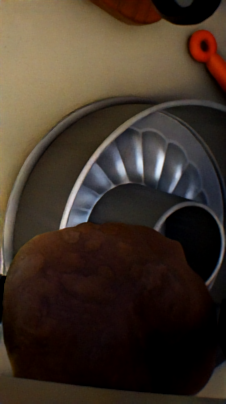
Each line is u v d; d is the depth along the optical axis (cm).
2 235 49.0
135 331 15.7
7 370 51.2
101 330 15.1
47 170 47.2
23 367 15.0
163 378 16.3
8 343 15.3
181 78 55.6
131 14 51.1
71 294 15.4
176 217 52.6
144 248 16.8
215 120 49.7
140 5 51.3
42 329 15.1
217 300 54.1
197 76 56.2
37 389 7.2
